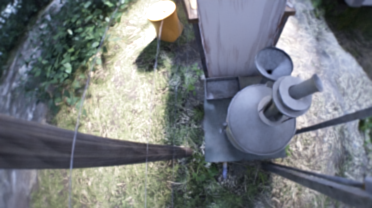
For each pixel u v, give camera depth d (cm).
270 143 48.3
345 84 101.7
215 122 99.3
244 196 99.2
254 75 109.7
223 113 100.0
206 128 99.5
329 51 117.5
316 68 116.8
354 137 84.6
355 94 95.3
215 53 89.0
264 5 53.4
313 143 96.7
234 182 105.8
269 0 50.6
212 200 104.7
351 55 107.5
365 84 93.9
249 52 85.0
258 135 49.1
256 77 102.3
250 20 62.6
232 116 57.8
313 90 23.2
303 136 101.6
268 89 56.9
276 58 69.6
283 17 59.2
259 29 67.0
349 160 80.3
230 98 101.3
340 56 111.6
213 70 107.3
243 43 78.3
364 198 17.5
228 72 108.5
